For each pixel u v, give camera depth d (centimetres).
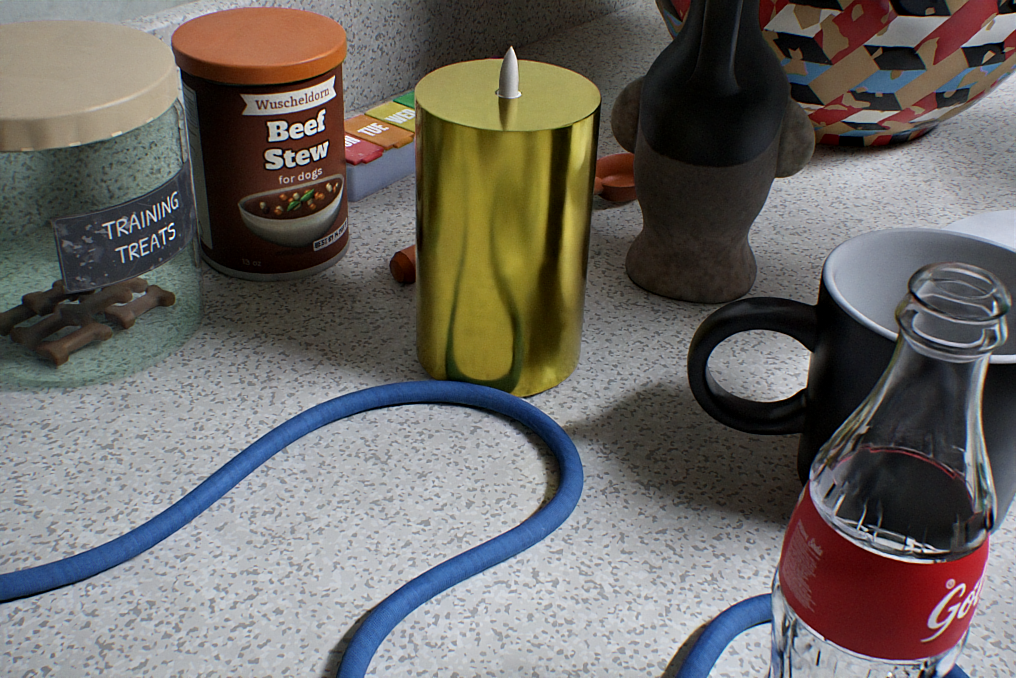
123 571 43.4
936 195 71.2
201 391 52.5
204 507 45.7
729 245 58.7
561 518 45.7
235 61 54.3
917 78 69.0
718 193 56.1
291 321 57.4
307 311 58.2
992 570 45.1
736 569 44.6
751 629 42.2
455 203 48.0
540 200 47.6
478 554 43.5
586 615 42.5
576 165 47.8
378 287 60.3
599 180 67.4
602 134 76.8
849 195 70.8
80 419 50.6
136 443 49.4
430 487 47.8
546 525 45.2
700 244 58.3
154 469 48.1
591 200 50.3
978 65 69.2
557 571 44.2
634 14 96.4
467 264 49.2
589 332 57.6
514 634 41.6
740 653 41.3
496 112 47.2
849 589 30.6
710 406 47.8
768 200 69.9
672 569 44.5
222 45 55.8
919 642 30.8
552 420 50.3
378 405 51.6
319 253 60.7
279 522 45.8
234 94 55.0
